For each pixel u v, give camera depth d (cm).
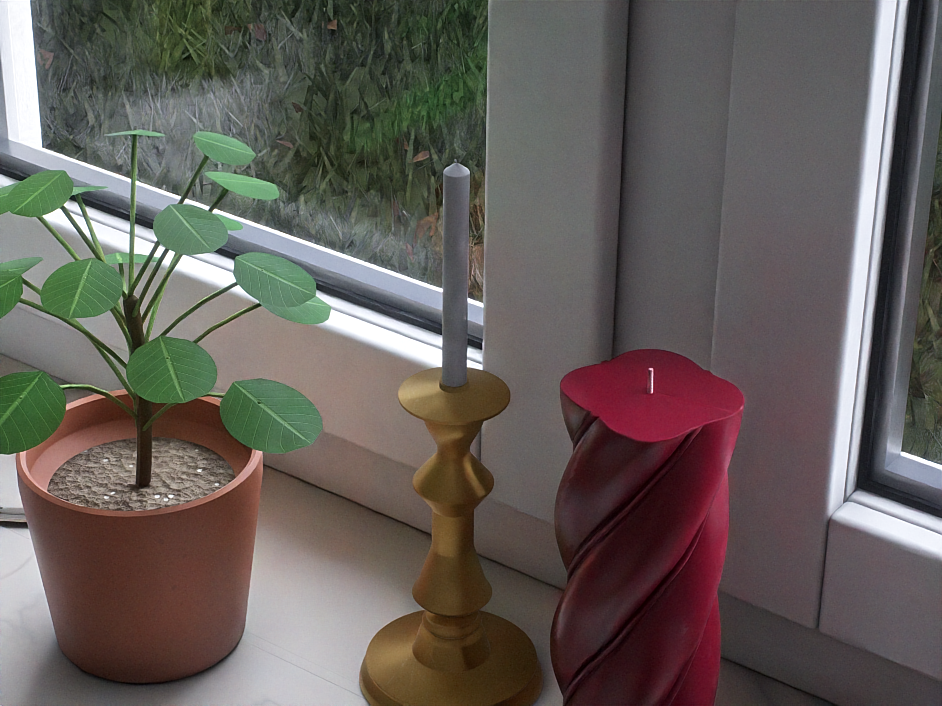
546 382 111.6
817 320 100.6
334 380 120.4
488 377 106.3
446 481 106.0
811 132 97.0
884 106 96.2
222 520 108.3
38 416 101.2
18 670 113.1
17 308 137.4
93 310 99.4
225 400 104.1
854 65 94.6
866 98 94.9
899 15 94.7
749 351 103.5
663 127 104.0
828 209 98.0
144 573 107.9
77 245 128.6
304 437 103.7
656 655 99.5
